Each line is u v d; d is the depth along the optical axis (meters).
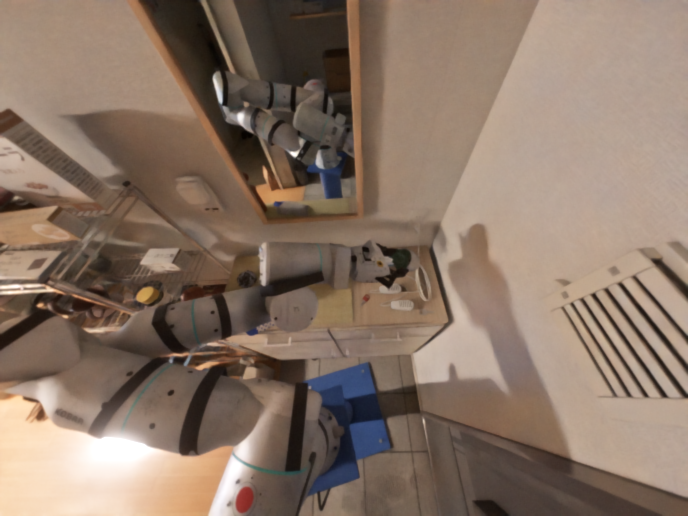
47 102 0.494
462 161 0.657
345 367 1.581
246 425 0.314
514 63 0.453
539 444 0.446
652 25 0.246
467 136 0.592
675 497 0.244
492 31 0.418
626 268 0.255
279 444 0.304
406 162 0.654
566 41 0.343
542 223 0.408
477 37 0.425
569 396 0.374
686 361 0.211
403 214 0.847
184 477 1.301
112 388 0.301
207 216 0.823
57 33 0.402
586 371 0.308
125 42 0.416
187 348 0.444
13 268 0.493
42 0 0.369
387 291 0.870
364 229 0.918
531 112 0.418
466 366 0.748
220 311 0.456
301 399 0.335
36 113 0.513
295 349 1.164
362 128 0.566
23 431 1.480
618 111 0.282
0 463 1.390
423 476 1.242
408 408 1.423
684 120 0.226
